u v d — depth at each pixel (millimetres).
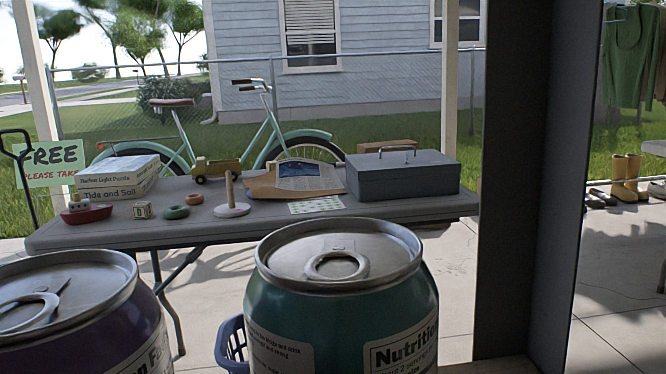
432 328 138
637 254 2524
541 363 265
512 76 234
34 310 120
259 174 1652
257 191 1324
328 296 125
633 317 1930
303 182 1496
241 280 2456
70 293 129
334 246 151
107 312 120
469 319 1991
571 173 225
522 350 282
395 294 128
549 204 246
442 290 2252
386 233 168
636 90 3080
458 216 1232
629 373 1592
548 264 251
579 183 219
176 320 1778
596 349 1737
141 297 134
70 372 109
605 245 2666
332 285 123
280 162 1614
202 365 1762
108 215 1228
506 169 247
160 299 1604
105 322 118
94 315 116
